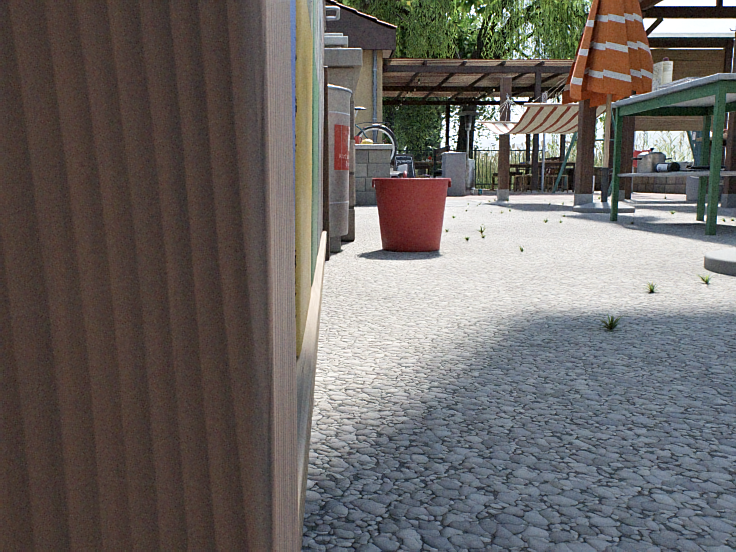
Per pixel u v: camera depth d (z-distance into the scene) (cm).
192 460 8.3
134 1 7.6
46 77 7.6
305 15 65.8
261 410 8.4
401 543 50.4
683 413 78.5
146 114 7.8
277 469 9.2
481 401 82.4
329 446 68.5
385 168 718.1
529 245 278.0
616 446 68.7
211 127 7.8
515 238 311.2
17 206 7.8
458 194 1100.2
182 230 8.0
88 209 7.9
